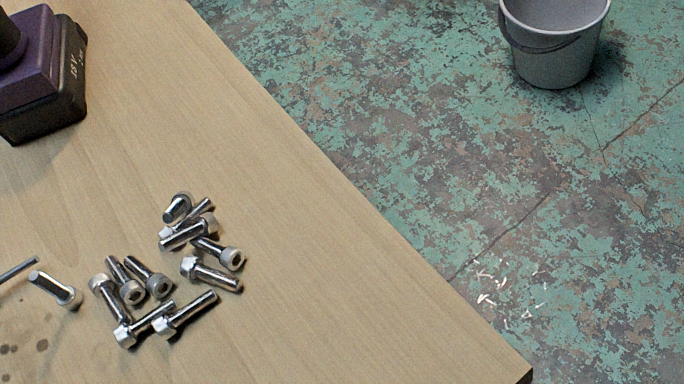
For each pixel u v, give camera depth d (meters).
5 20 0.416
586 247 1.412
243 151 0.458
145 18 0.541
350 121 1.597
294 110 1.615
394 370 0.372
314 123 1.592
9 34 0.417
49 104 0.445
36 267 0.400
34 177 0.442
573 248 1.410
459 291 1.349
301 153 0.458
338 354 0.376
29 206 0.428
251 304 0.392
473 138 1.572
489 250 1.404
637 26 1.800
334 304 0.394
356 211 0.432
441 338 0.384
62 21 0.490
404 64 1.706
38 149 0.457
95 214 0.425
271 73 1.687
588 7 1.645
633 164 1.536
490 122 1.600
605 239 1.424
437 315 0.392
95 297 0.390
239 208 0.431
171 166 0.450
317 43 1.750
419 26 1.788
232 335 0.380
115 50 0.518
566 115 1.616
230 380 0.364
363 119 1.601
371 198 1.472
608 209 1.466
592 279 1.370
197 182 0.443
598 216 1.456
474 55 1.726
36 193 0.434
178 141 0.463
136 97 0.488
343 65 1.703
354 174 1.508
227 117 0.476
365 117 1.604
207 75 0.501
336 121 1.596
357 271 0.407
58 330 0.375
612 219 1.452
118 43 0.523
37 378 0.356
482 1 1.848
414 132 1.580
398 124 1.593
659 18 1.820
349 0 1.850
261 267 0.407
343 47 1.741
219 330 0.381
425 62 1.710
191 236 0.398
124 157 0.454
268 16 1.814
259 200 0.435
